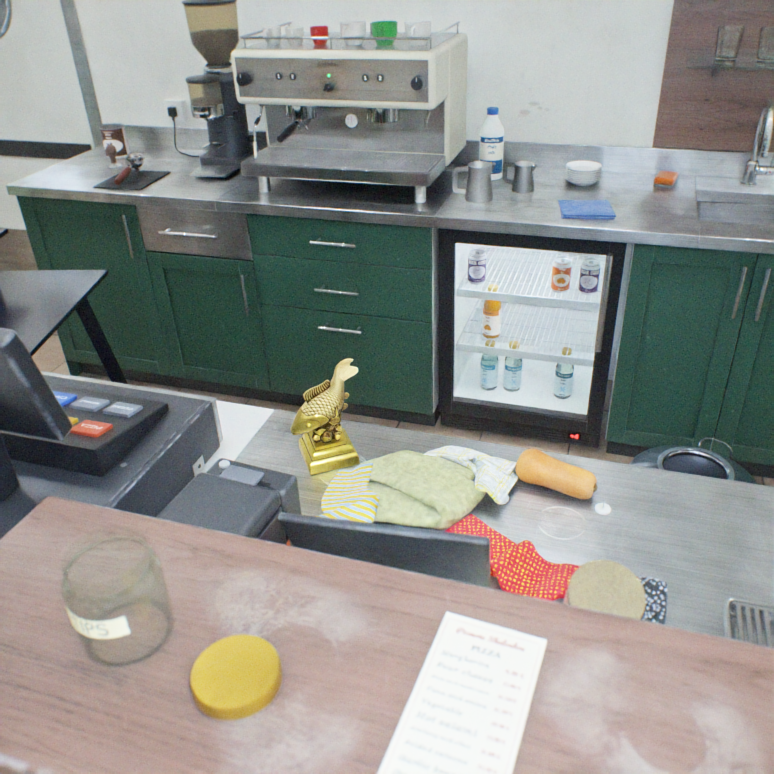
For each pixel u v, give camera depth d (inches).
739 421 98.15
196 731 25.66
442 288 101.78
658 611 32.75
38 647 28.92
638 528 45.70
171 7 117.18
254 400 125.42
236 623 29.58
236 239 107.20
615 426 103.90
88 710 26.50
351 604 30.20
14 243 155.33
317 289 105.38
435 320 106.28
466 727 25.25
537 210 95.43
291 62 94.90
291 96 97.19
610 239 89.54
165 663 28.08
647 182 103.66
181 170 116.97
